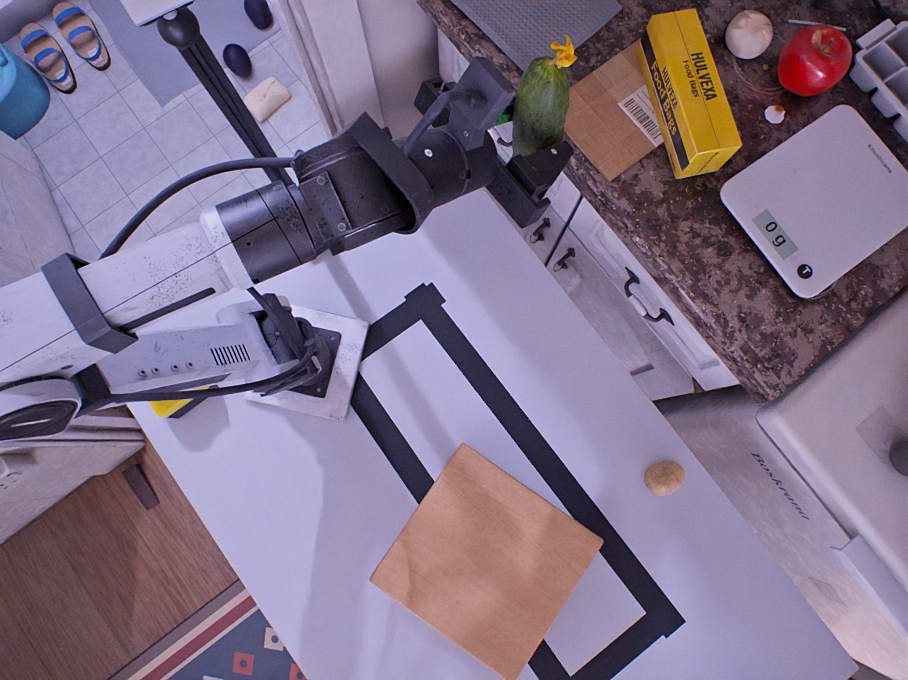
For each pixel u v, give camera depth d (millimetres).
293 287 786
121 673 1425
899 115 720
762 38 698
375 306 784
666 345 856
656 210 692
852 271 684
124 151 1663
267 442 751
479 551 687
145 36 1725
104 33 1727
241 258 363
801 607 727
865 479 702
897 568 689
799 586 1037
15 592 1457
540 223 966
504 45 718
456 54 830
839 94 723
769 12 741
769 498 899
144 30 1728
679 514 744
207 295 382
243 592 1463
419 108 499
